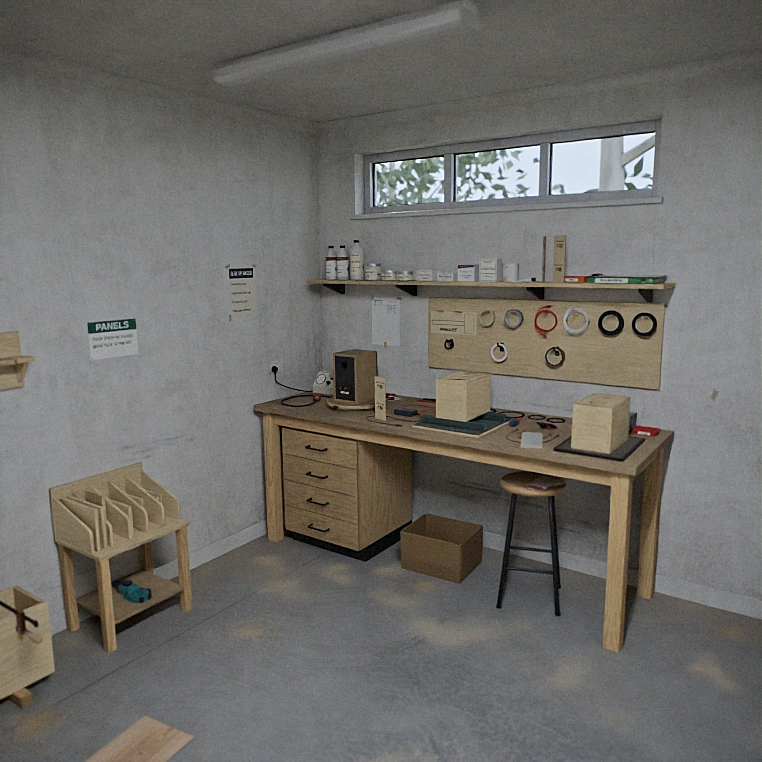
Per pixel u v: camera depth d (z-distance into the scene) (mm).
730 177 2955
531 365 3617
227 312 3781
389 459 3898
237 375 3889
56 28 2434
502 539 3898
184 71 3004
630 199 3188
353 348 4337
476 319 3766
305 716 2519
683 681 2702
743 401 3062
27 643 2632
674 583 3360
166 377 3483
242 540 4035
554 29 2503
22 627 2569
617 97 3174
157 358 3426
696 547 3283
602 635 3036
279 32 2503
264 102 3611
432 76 3131
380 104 3687
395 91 3404
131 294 3267
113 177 3130
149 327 3369
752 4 2275
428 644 2980
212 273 3666
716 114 2949
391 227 4024
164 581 3309
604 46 2712
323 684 2708
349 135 4098
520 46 2700
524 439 3091
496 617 3198
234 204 3747
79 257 3031
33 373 2910
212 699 2623
